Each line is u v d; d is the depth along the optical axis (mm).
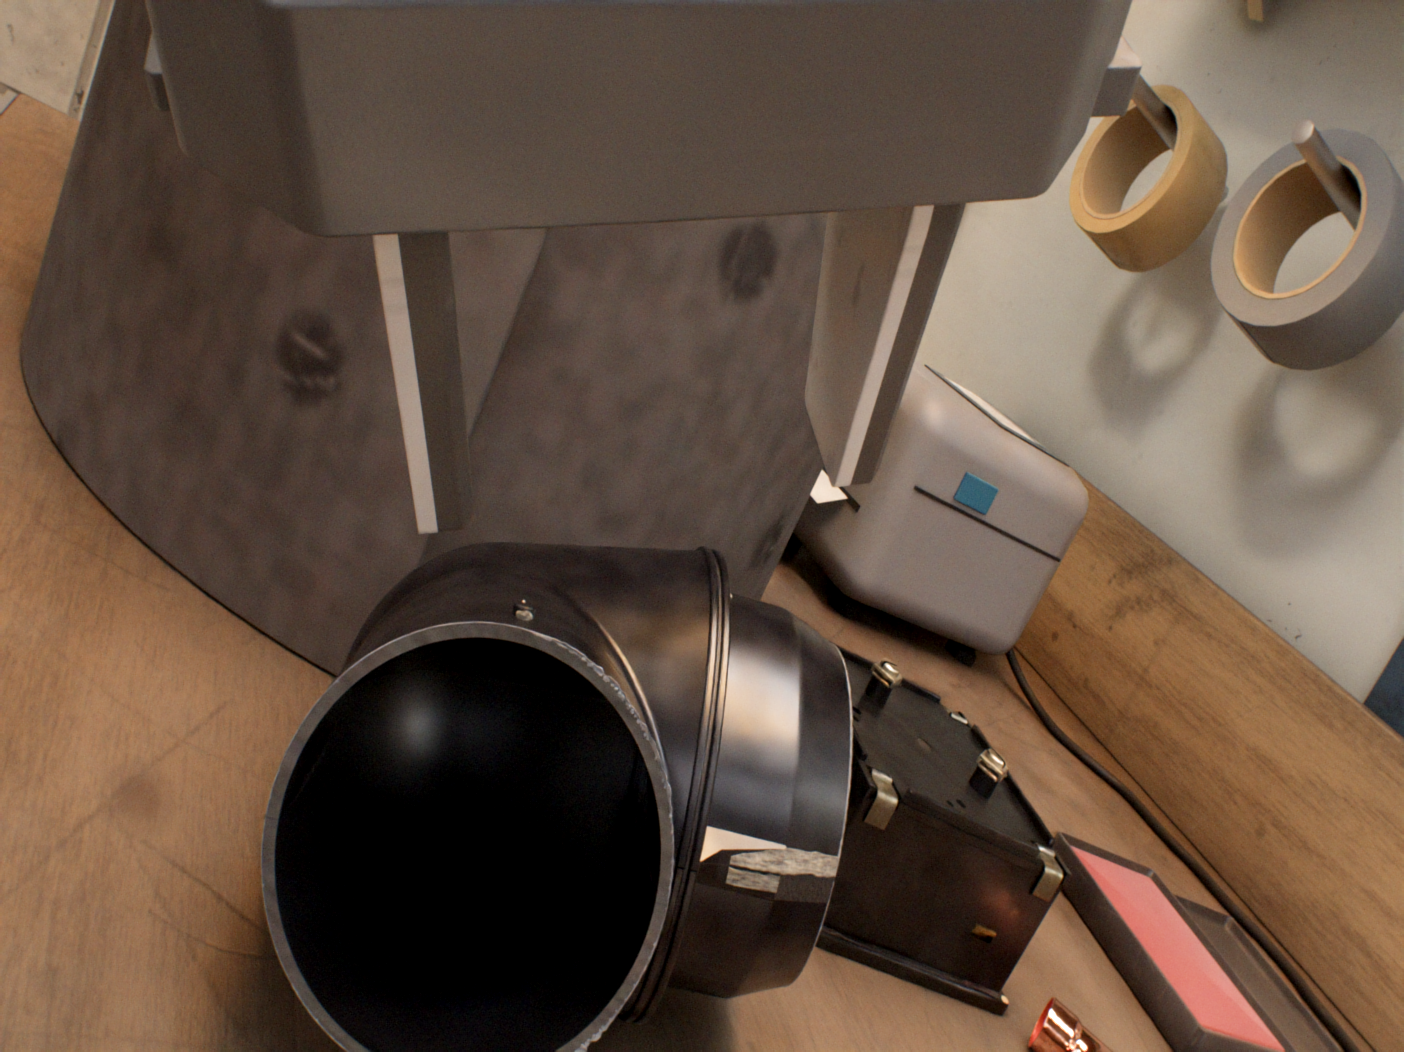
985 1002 399
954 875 379
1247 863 672
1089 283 945
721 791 252
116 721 280
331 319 320
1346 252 631
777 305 356
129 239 341
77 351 356
